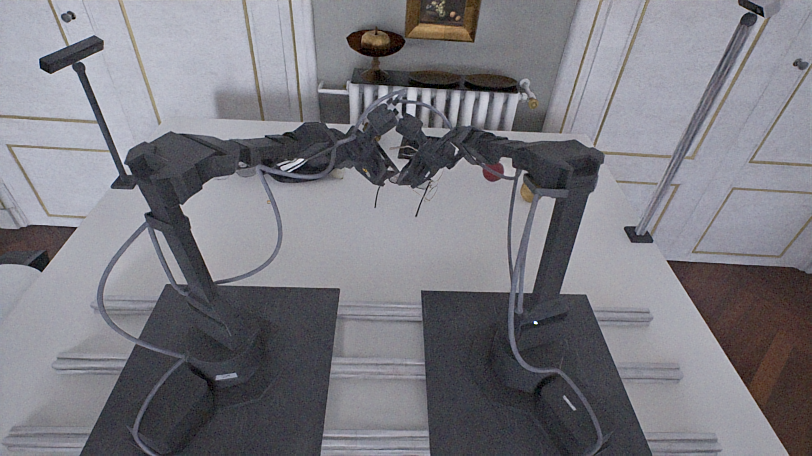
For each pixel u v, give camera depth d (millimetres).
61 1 1729
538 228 1288
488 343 931
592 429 759
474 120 1850
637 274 1171
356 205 1321
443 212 1319
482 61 1839
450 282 1114
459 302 1020
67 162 2202
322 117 2014
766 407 1891
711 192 2228
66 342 931
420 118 1787
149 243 1158
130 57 1862
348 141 842
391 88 1755
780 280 2465
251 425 787
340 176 1397
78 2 1730
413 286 1098
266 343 902
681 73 1857
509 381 849
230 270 1104
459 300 1024
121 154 2162
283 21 1750
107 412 790
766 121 1981
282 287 1024
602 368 912
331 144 848
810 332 2205
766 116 1966
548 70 1857
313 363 884
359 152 901
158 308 962
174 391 768
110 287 1044
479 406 837
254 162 690
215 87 1940
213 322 774
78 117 2050
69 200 2353
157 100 1989
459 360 907
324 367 879
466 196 1383
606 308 1039
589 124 2009
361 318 1010
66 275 1064
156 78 1922
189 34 1800
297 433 781
